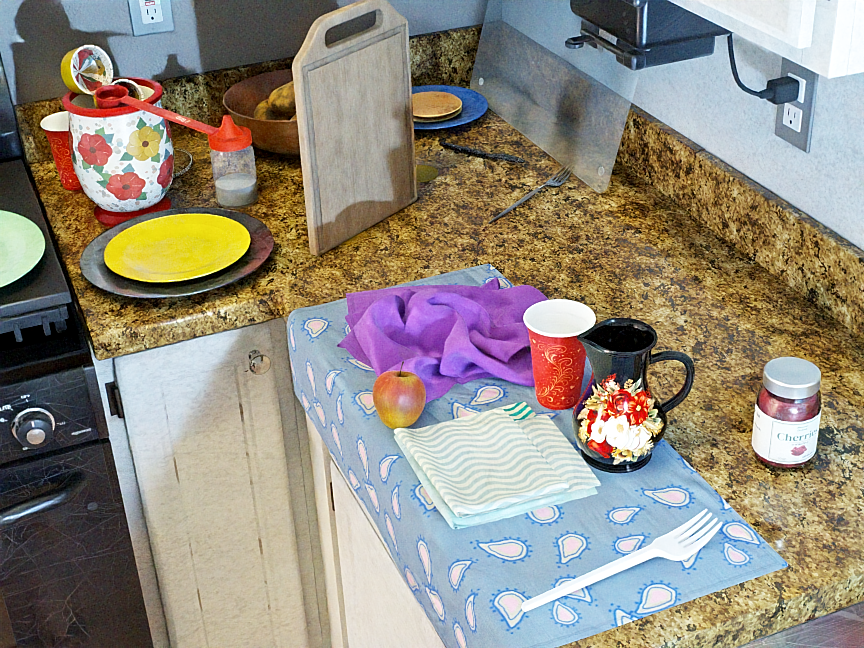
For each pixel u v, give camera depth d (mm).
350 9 1715
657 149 1928
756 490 1333
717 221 1816
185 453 1852
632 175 2009
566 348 1415
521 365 1546
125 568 1785
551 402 1462
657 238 1824
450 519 1292
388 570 1619
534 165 2057
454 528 1292
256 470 1909
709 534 1255
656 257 1776
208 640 2034
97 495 1711
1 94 2000
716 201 1806
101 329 1670
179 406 1811
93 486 1702
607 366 1309
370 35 1761
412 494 1349
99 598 1791
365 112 1801
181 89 2185
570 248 1809
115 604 1807
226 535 1950
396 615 1670
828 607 1225
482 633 1199
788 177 1672
